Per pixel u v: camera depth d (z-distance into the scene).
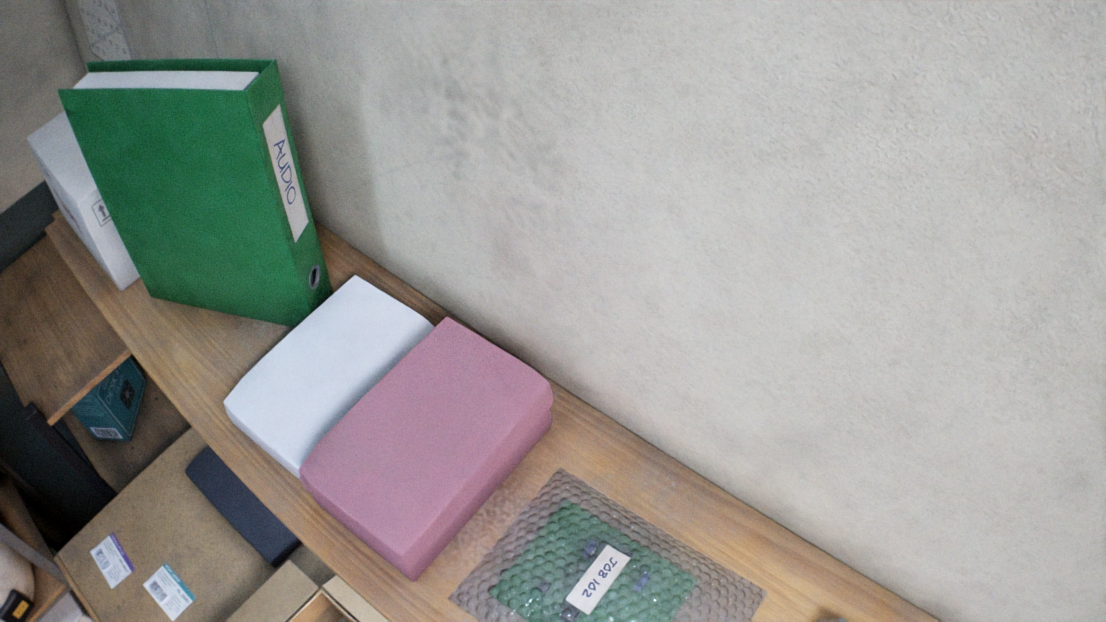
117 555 1.067
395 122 0.579
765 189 0.390
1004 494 0.400
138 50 0.894
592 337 0.597
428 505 0.508
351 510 0.500
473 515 0.586
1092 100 0.231
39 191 1.235
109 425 1.409
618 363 0.597
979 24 0.249
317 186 0.754
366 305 0.681
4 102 1.045
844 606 0.542
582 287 0.562
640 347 0.563
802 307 0.428
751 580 0.559
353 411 0.556
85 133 0.528
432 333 0.614
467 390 0.578
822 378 0.454
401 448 0.538
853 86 0.313
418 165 0.599
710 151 0.398
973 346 0.356
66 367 1.066
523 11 0.415
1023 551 0.416
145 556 1.077
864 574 0.562
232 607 1.043
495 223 0.581
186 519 1.139
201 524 1.138
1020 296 0.316
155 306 0.712
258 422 0.586
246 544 1.125
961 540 0.454
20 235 1.235
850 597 0.547
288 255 0.615
